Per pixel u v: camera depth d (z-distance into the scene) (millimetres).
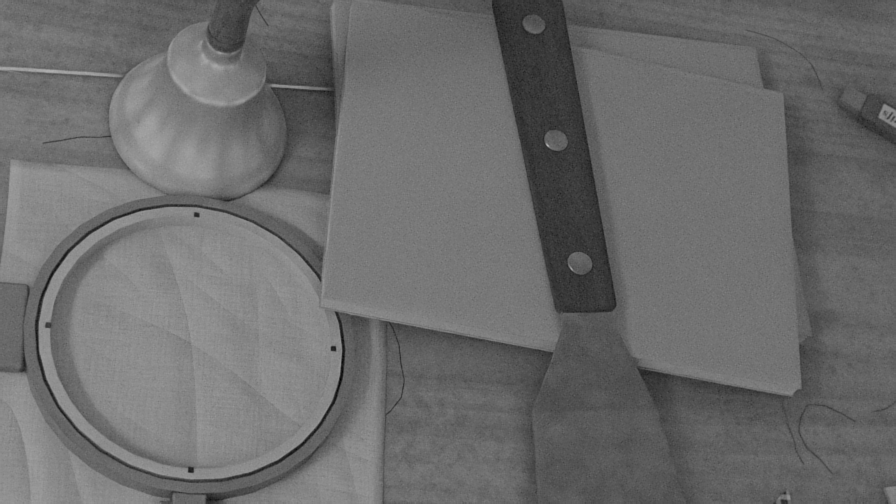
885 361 845
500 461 758
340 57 830
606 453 762
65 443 704
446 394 768
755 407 810
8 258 741
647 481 760
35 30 804
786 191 856
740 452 795
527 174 813
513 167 816
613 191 826
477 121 823
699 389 807
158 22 826
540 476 750
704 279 815
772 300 821
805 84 923
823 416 818
